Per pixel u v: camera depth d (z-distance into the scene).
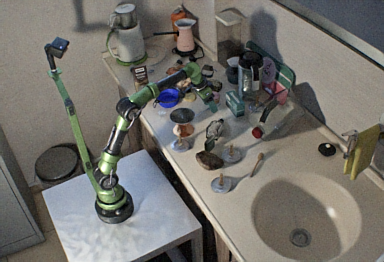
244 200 1.496
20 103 2.288
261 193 1.535
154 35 2.228
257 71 1.785
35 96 2.312
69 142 2.634
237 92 2.014
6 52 2.060
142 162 1.942
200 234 1.673
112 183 1.572
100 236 1.625
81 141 1.683
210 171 1.619
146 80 2.045
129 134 2.736
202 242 1.723
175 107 1.949
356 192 1.480
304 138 1.732
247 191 1.528
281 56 1.873
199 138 1.772
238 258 1.316
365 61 1.375
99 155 2.825
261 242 1.349
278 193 1.618
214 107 1.683
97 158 2.832
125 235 1.625
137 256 1.545
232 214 1.450
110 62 2.313
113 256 1.549
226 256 1.659
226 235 1.379
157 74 2.181
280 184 1.593
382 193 1.463
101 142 2.764
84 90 2.454
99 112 2.607
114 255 1.552
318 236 1.526
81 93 2.456
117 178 1.573
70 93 2.418
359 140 1.311
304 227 1.566
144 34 2.415
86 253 1.563
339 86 1.563
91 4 2.138
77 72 2.355
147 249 1.569
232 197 1.511
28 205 2.270
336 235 1.512
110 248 1.579
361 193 1.474
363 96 1.450
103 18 2.225
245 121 1.841
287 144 1.710
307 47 1.666
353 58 1.429
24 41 2.076
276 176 1.576
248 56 1.826
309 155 1.651
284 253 1.481
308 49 1.665
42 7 2.012
